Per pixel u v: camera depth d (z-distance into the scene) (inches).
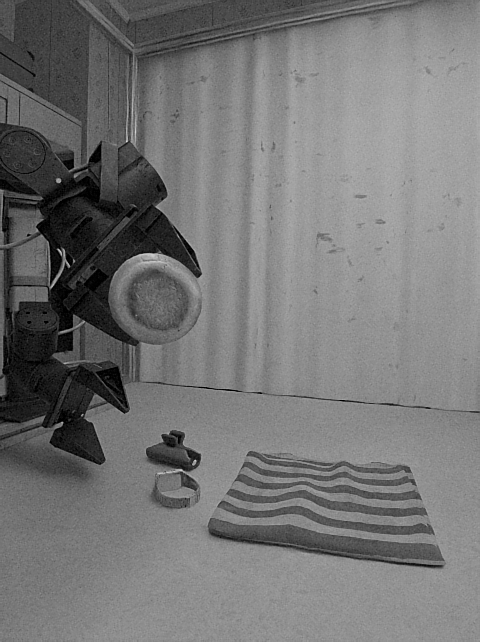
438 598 13.86
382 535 17.17
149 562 15.77
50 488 21.81
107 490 21.81
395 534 17.29
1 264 71.15
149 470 24.59
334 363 43.56
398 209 41.23
